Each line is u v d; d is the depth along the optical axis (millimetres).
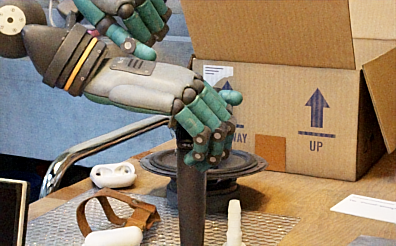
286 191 1064
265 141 1149
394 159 1215
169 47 2099
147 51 789
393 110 1133
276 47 1096
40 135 1794
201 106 719
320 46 1064
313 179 1116
